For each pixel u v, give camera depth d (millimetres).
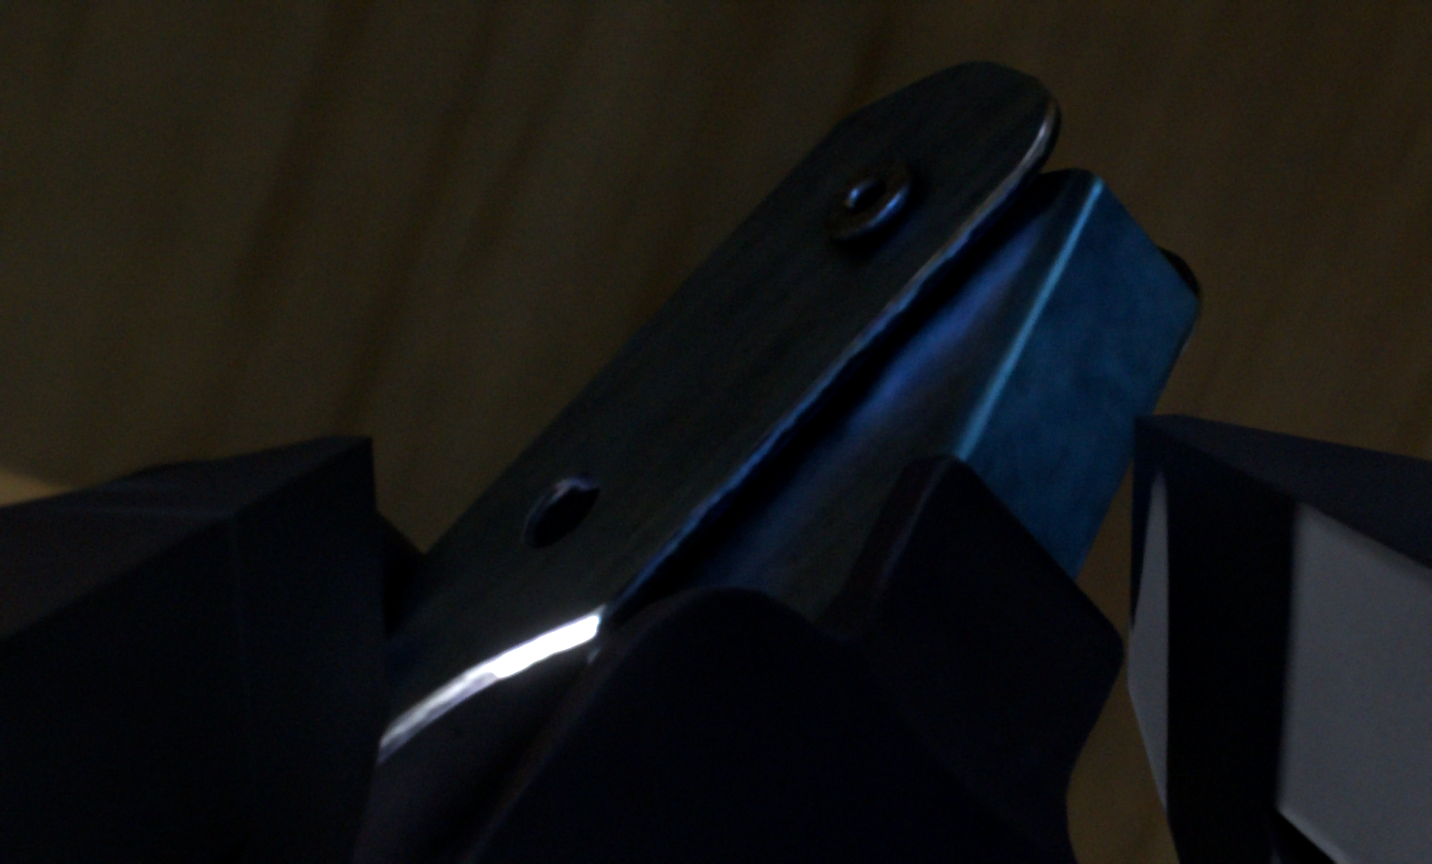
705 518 113
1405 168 138
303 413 123
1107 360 115
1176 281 119
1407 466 96
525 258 124
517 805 87
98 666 77
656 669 92
